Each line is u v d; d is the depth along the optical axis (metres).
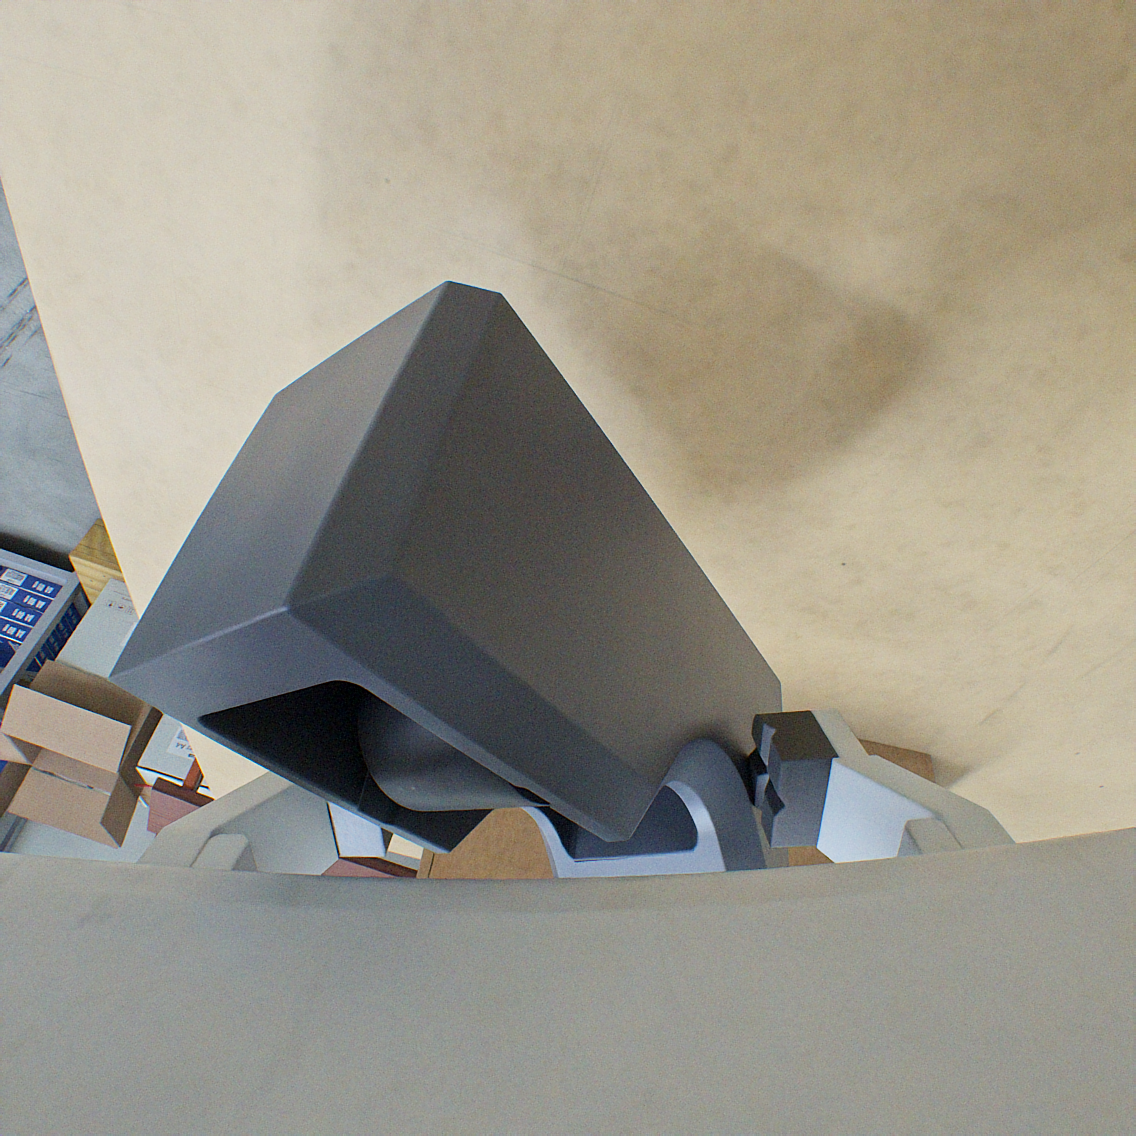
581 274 0.151
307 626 0.054
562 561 0.081
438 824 0.102
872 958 0.055
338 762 0.090
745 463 0.186
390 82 0.123
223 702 0.068
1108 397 0.152
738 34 0.110
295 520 0.062
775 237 0.138
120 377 0.189
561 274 0.152
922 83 0.111
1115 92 0.105
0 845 1.694
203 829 0.083
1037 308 0.140
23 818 1.739
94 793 1.550
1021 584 0.207
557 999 0.053
